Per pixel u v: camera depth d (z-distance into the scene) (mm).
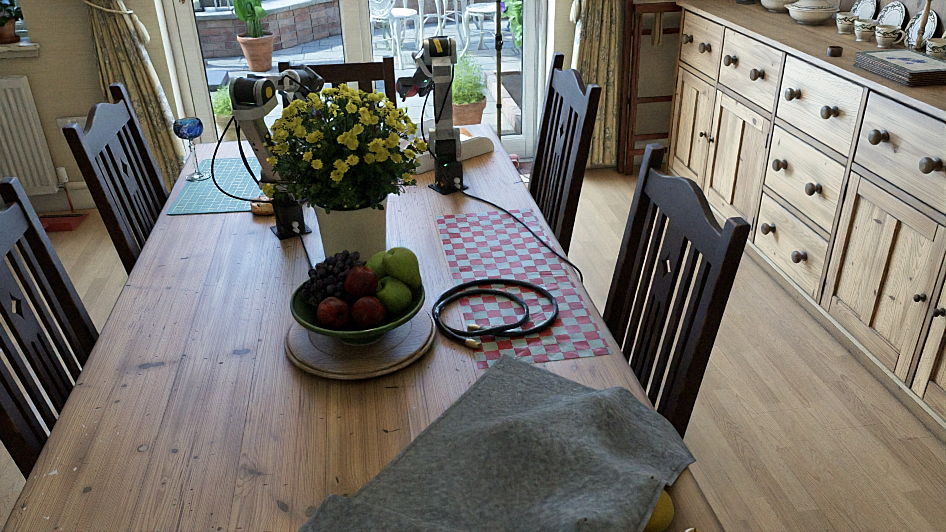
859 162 2636
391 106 1796
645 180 1614
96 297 3284
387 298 1493
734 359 2778
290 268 1873
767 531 2076
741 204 3522
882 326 2612
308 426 1350
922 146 2331
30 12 3665
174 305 1730
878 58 2566
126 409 1404
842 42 2985
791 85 3006
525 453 1202
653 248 1577
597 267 3416
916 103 2301
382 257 1560
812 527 2084
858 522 2096
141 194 2156
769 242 3283
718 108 3635
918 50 2702
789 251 3132
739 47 3385
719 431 2436
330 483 1225
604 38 4011
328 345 1527
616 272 1733
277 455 1286
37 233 1557
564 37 4114
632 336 1674
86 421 1376
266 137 1761
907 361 2486
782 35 3120
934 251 2320
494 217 2106
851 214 2707
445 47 2142
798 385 2635
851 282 2760
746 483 2234
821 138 2841
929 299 2360
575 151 2103
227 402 1415
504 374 1465
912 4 2908
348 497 1162
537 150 2479
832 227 2827
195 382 1472
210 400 1421
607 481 1119
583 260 3478
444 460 1242
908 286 2466
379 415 1372
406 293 1514
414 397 1415
